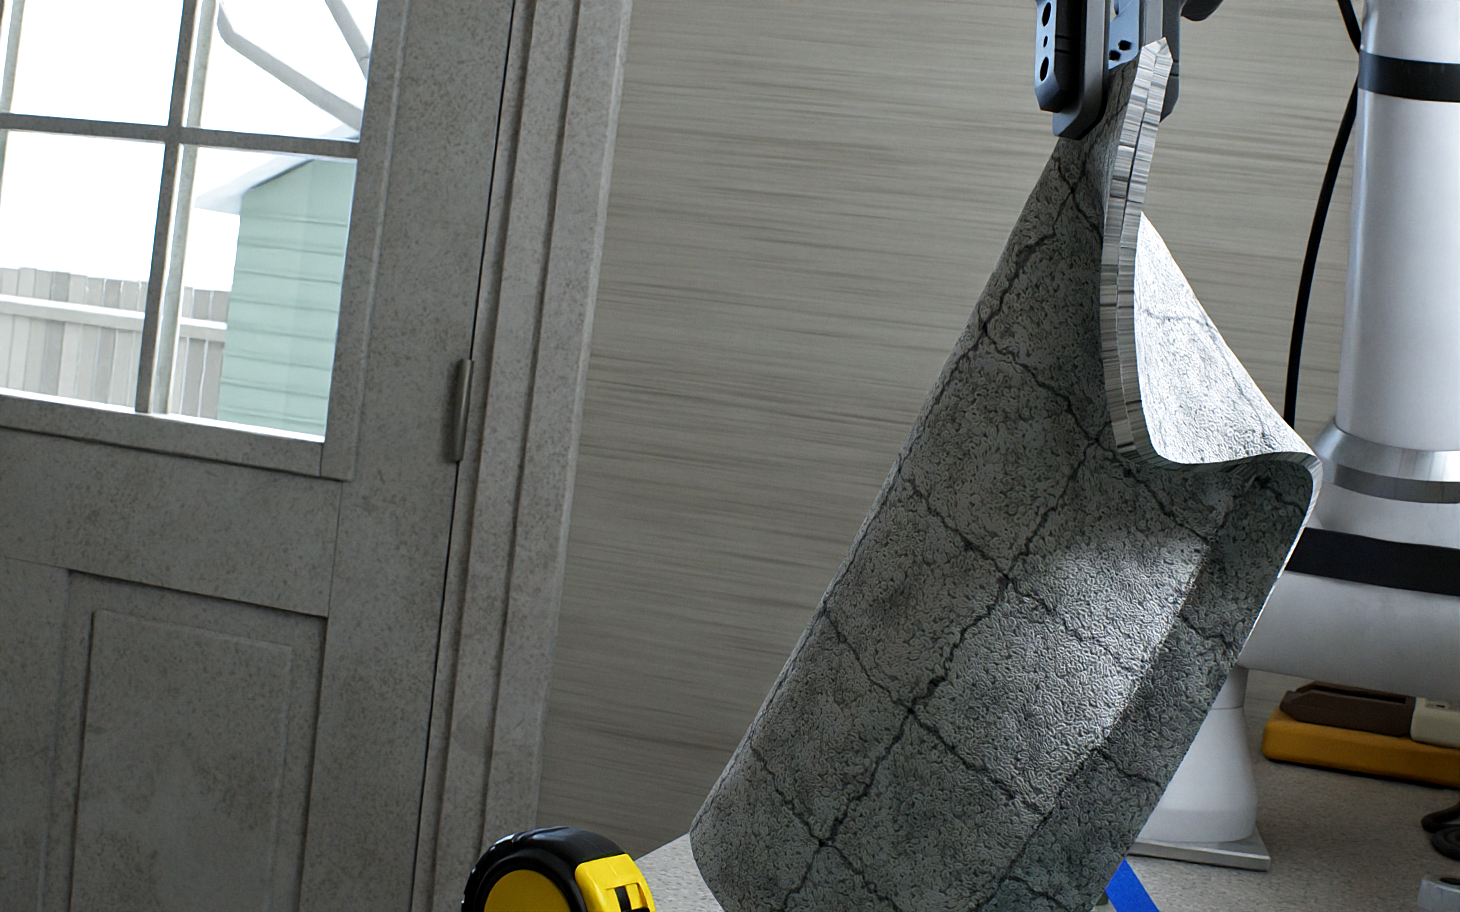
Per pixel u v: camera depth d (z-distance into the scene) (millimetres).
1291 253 1737
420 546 1983
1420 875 1199
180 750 2067
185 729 2065
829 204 1858
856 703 580
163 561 2069
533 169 1931
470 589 1953
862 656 580
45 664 2114
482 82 1961
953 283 1825
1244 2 1747
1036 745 562
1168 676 595
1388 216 1096
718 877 605
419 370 1982
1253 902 1093
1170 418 536
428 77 1978
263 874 2040
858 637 582
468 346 1966
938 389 583
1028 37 1803
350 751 2007
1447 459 1110
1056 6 564
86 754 2102
